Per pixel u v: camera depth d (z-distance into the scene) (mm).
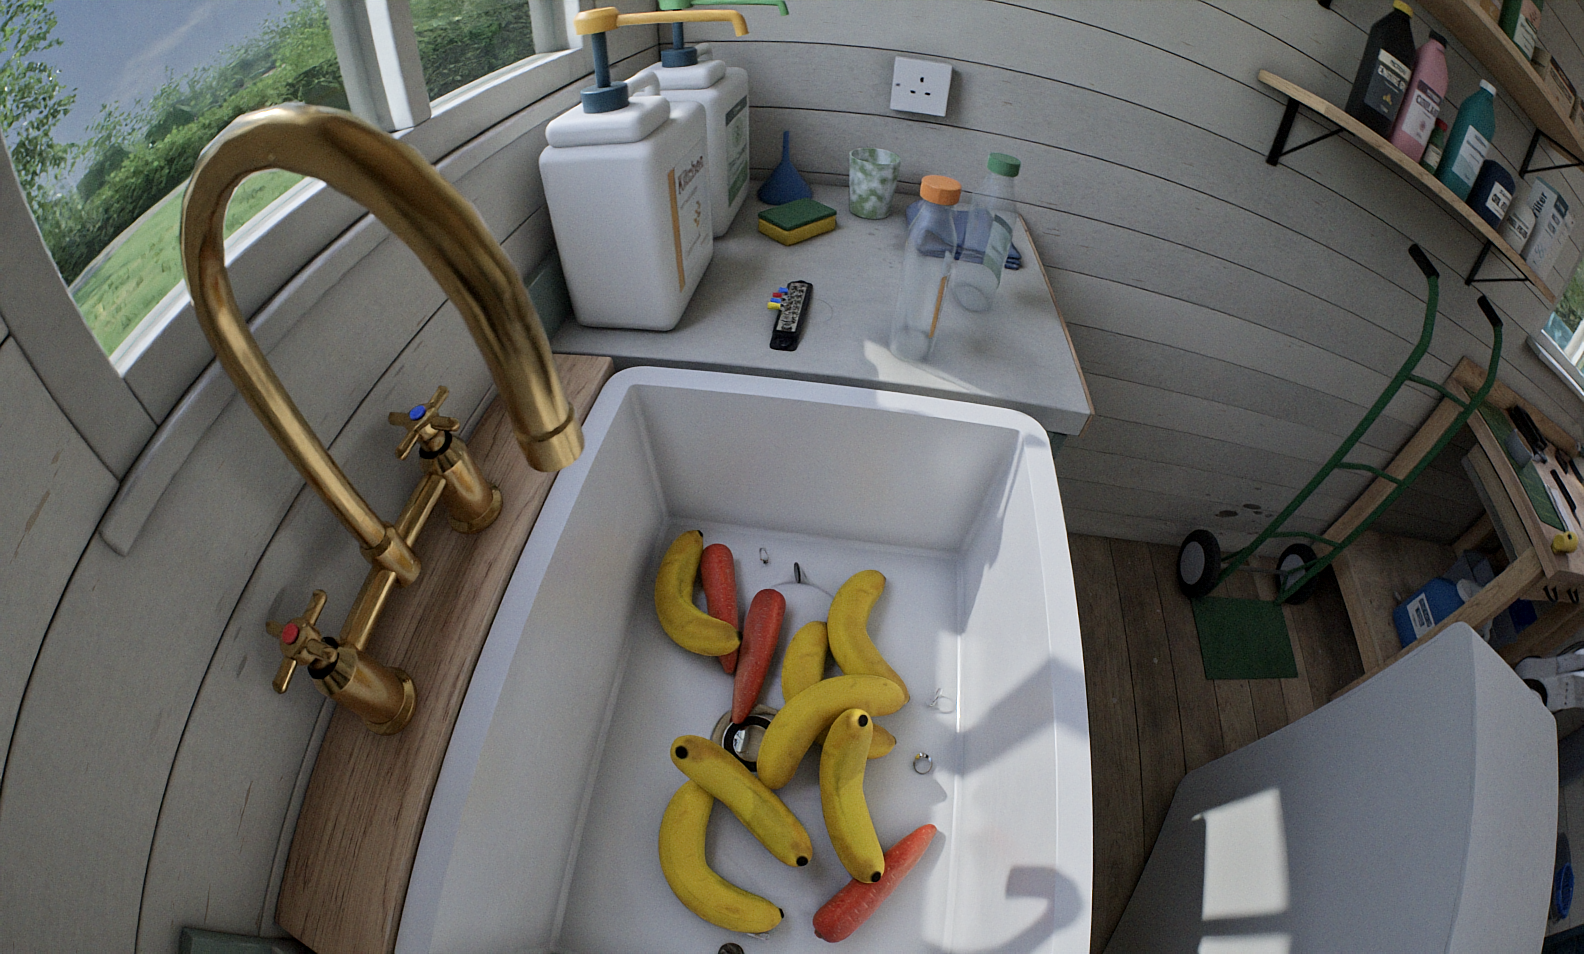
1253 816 718
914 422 546
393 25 249
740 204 792
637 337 599
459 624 373
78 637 110
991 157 521
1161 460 1271
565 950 406
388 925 231
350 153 106
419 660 351
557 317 600
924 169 841
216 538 216
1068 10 576
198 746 185
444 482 376
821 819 511
